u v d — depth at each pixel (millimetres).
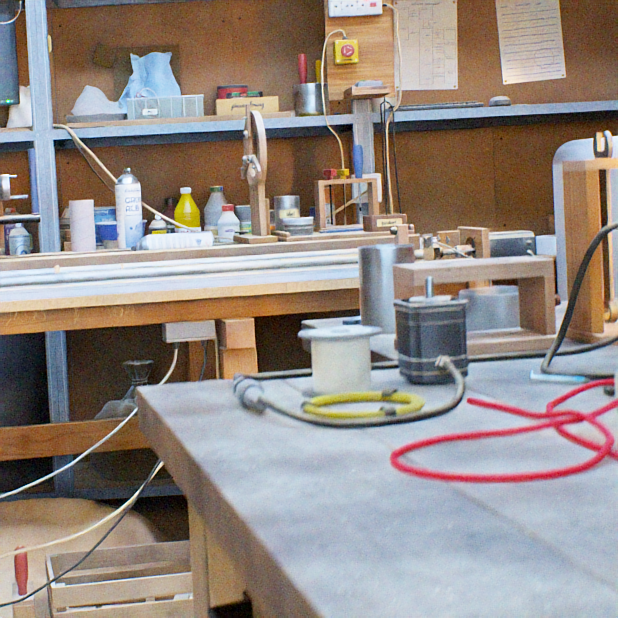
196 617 1274
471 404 1120
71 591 3083
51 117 4010
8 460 4102
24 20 4411
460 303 1226
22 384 4120
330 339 1176
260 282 3157
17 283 3186
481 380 1242
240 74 4426
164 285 3115
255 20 4418
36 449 3722
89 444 3749
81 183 4439
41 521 3571
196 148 4437
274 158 4441
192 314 3209
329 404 1150
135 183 3723
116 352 4468
